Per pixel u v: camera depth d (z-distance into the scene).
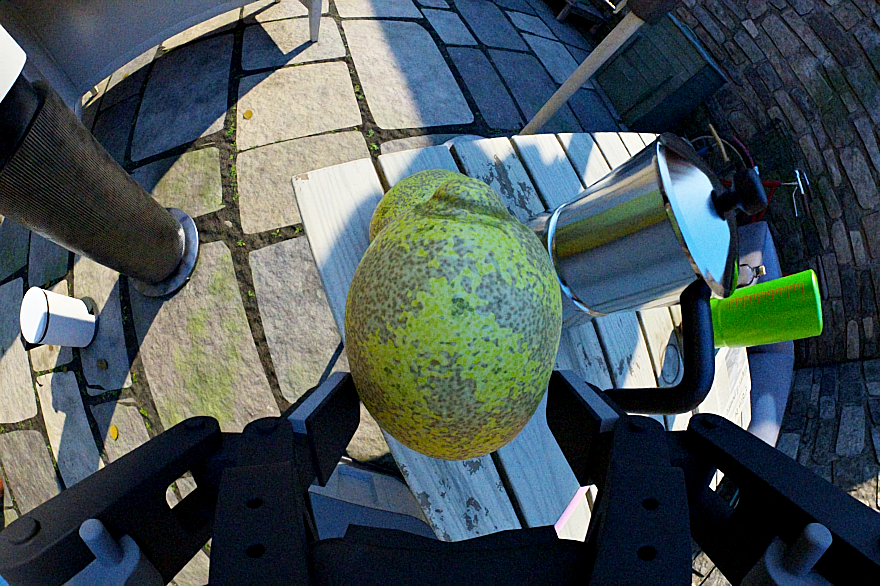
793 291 0.162
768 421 0.526
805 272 0.154
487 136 1.229
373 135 1.060
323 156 0.980
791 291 0.165
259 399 0.756
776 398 0.561
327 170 0.228
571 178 0.313
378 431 0.842
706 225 0.093
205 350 0.733
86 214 0.308
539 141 0.311
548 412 0.095
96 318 0.594
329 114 1.023
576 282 0.162
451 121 1.188
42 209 0.194
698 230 0.093
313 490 0.515
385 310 0.068
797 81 0.661
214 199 0.829
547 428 0.237
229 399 0.725
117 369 0.600
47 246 0.520
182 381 0.685
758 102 1.040
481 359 0.063
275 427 0.056
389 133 1.083
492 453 0.232
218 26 0.949
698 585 0.427
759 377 0.664
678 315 0.333
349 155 1.011
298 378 0.808
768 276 0.702
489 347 0.063
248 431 0.054
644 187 0.108
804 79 0.600
